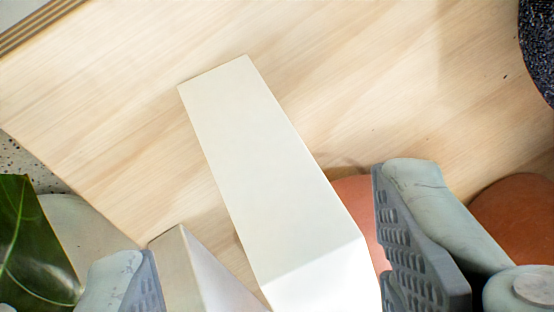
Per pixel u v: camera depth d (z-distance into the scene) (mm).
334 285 152
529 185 307
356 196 240
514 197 302
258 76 204
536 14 214
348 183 248
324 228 149
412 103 261
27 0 228
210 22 204
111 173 228
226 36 210
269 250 149
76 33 190
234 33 210
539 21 213
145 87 211
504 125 292
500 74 269
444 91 263
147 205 244
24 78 194
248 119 189
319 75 234
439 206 99
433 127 275
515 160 312
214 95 203
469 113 278
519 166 317
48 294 349
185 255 242
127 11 192
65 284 366
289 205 158
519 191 304
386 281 127
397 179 111
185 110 222
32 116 203
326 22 220
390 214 106
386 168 116
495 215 302
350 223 148
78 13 187
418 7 231
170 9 196
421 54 246
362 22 226
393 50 239
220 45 211
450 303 78
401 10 229
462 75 261
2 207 338
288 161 170
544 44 214
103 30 193
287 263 145
